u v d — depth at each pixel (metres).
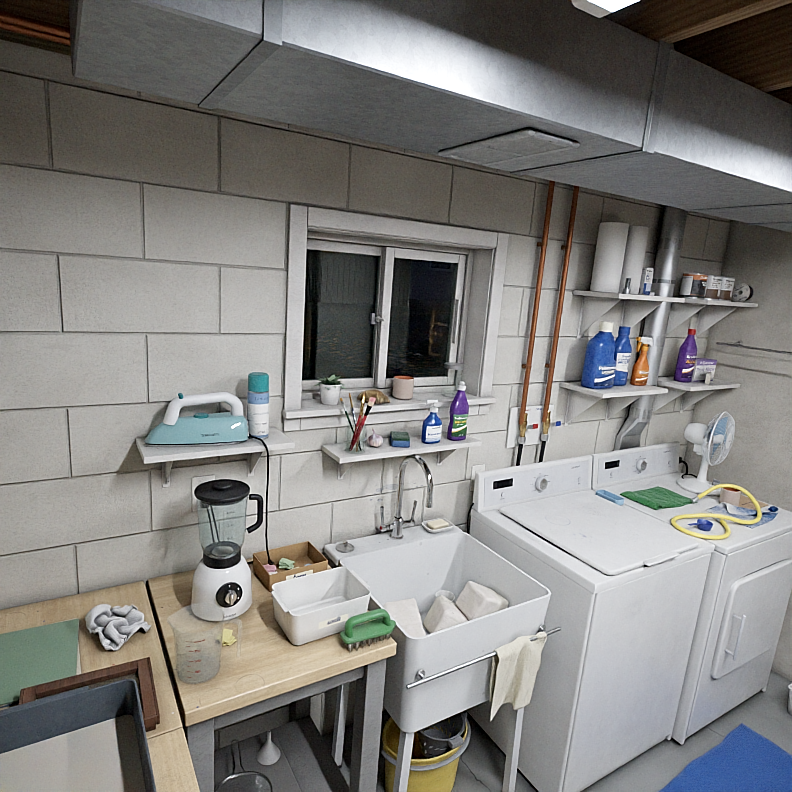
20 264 1.363
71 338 1.455
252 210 1.619
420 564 2.100
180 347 1.601
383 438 2.044
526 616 1.743
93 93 1.361
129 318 1.515
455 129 1.102
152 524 1.675
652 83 1.121
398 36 0.825
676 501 2.487
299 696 1.421
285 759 1.854
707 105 1.225
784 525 2.328
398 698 1.611
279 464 1.849
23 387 1.424
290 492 1.895
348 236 1.916
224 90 0.953
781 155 1.419
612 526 2.139
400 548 2.037
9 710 0.976
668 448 2.872
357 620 1.446
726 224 2.855
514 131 1.083
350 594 1.639
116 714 1.069
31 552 1.521
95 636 1.430
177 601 1.602
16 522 1.485
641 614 1.932
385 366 2.128
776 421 2.737
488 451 2.339
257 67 0.830
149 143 1.446
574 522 2.149
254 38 0.732
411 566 2.078
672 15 1.071
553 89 0.996
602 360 2.336
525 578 1.894
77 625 1.449
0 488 1.448
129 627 1.433
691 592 2.087
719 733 2.378
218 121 1.519
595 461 2.579
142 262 1.501
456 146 1.241
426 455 2.169
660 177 1.408
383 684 1.542
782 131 1.397
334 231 1.789
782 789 2.119
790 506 2.704
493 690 1.702
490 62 0.916
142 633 1.455
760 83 1.309
